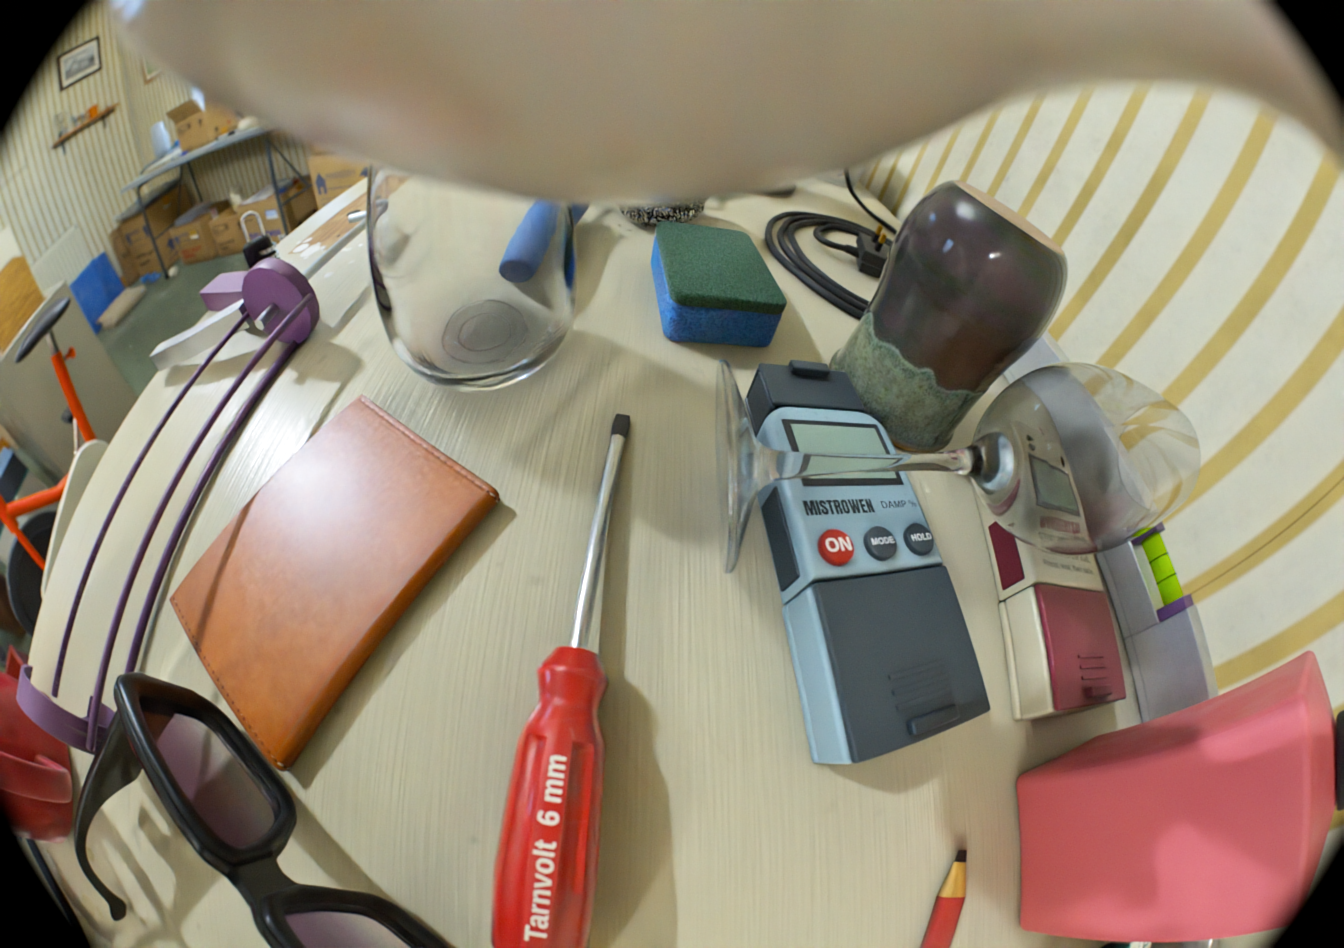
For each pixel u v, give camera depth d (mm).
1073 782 90
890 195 572
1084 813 79
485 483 150
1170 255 163
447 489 145
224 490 127
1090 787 82
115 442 114
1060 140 242
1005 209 140
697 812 107
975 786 117
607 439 183
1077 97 201
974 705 111
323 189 1380
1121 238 207
